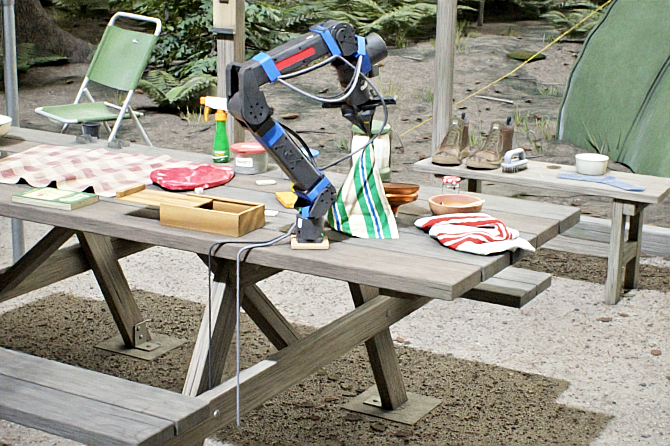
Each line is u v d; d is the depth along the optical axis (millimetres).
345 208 2843
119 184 3250
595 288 4949
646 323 4541
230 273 2826
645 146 6755
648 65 7102
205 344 2808
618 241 4685
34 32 10225
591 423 3671
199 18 9046
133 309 4159
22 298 4682
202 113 8347
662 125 6741
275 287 4883
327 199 2681
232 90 2596
